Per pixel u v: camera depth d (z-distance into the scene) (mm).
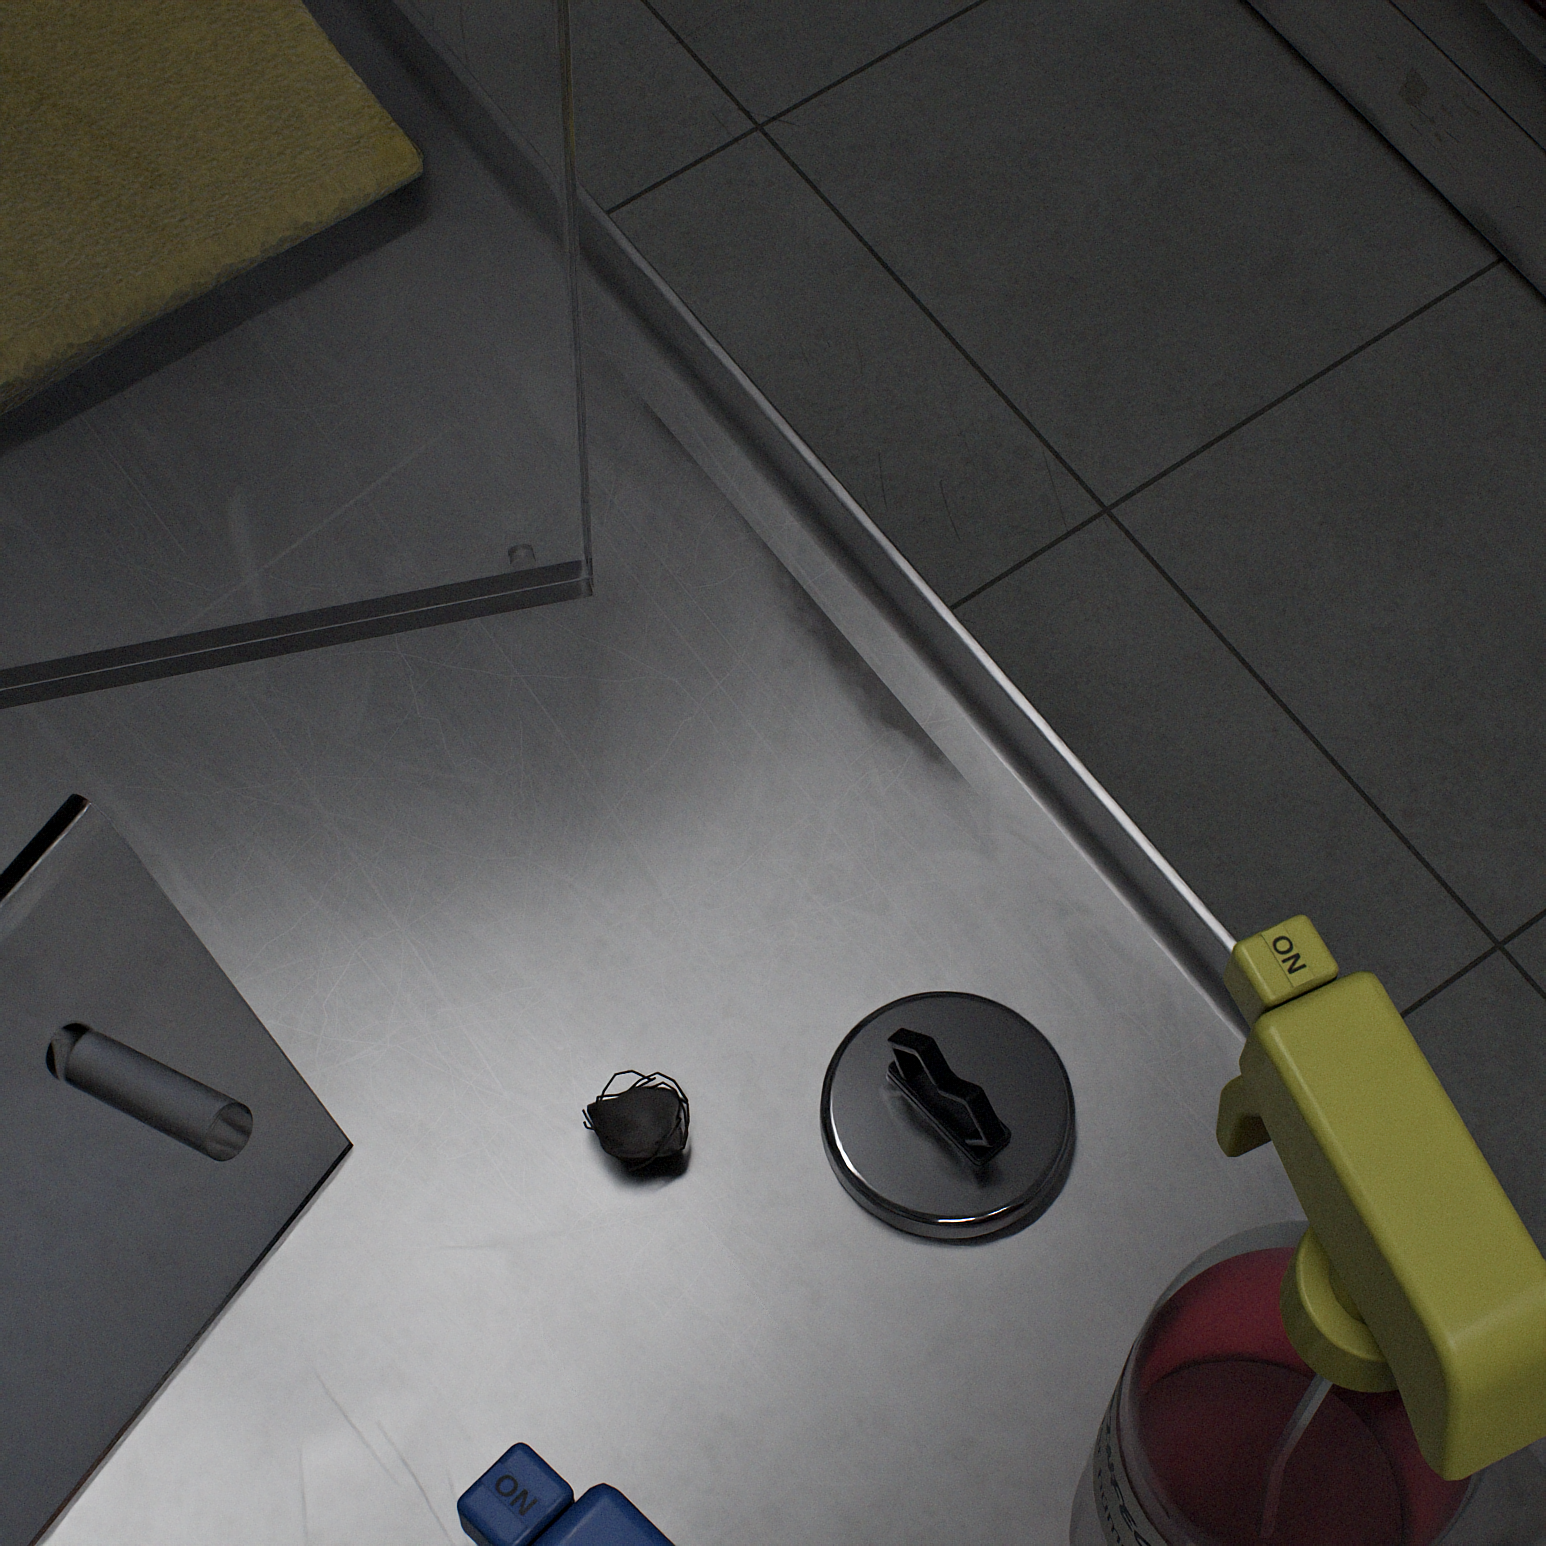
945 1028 783
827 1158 777
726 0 2014
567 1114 781
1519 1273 529
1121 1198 775
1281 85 1996
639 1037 790
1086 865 815
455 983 795
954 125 1975
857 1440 746
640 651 839
